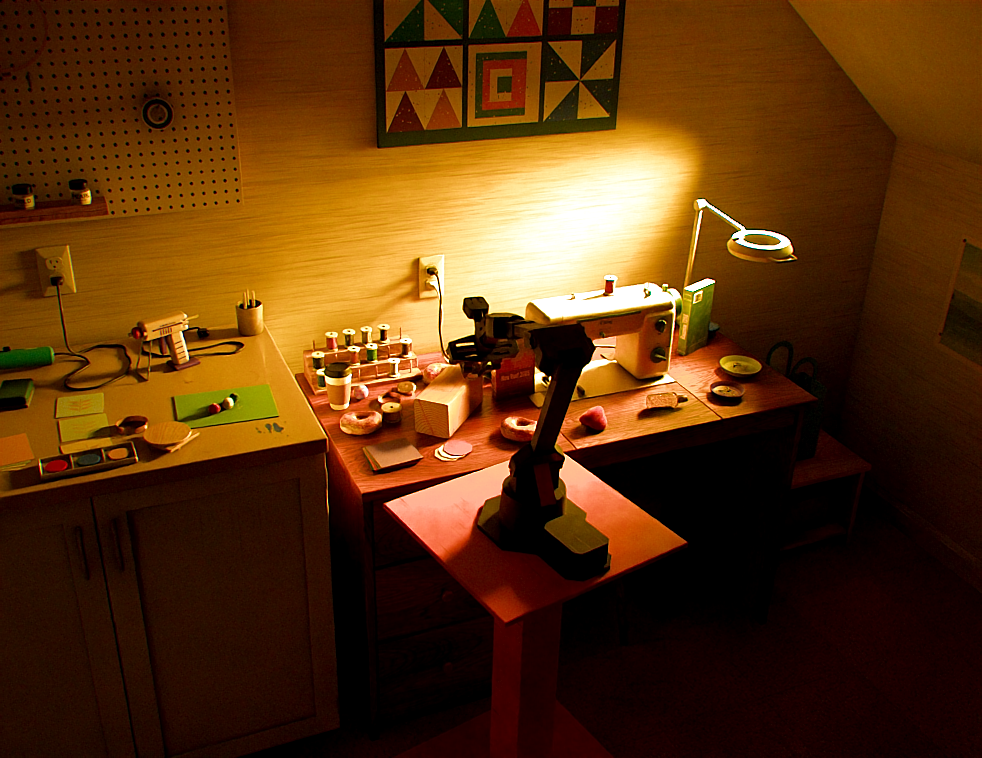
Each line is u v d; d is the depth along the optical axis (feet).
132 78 7.181
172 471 6.408
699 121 9.350
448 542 6.431
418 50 7.985
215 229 7.990
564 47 8.463
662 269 9.895
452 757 8.140
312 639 7.519
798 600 10.059
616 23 8.559
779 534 9.272
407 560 7.719
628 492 10.973
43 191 7.260
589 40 8.526
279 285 8.397
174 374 7.496
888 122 10.153
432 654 8.193
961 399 10.135
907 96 9.236
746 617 9.810
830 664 9.268
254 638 7.333
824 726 8.600
